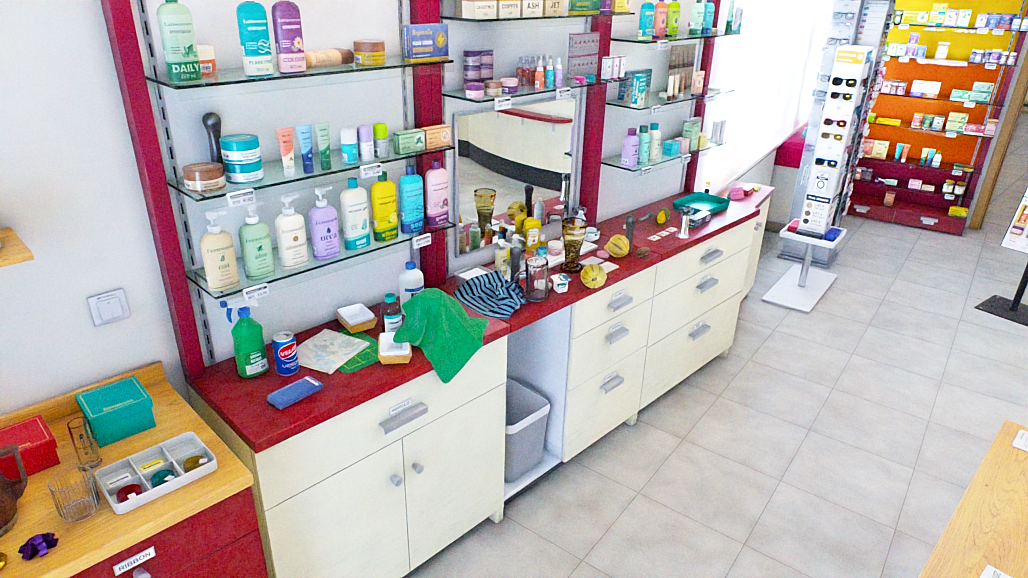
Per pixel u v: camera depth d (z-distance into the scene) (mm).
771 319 4241
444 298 2094
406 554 2259
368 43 1806
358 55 1826
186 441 1652
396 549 2212
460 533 2446
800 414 3332
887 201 5935
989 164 5638
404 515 2186
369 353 2050
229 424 1763
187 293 1818
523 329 2753
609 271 2649
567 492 2799
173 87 1484
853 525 2666
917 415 3346
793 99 5195
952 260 5196
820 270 4963
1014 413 3380
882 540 2599
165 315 1856
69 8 1485
